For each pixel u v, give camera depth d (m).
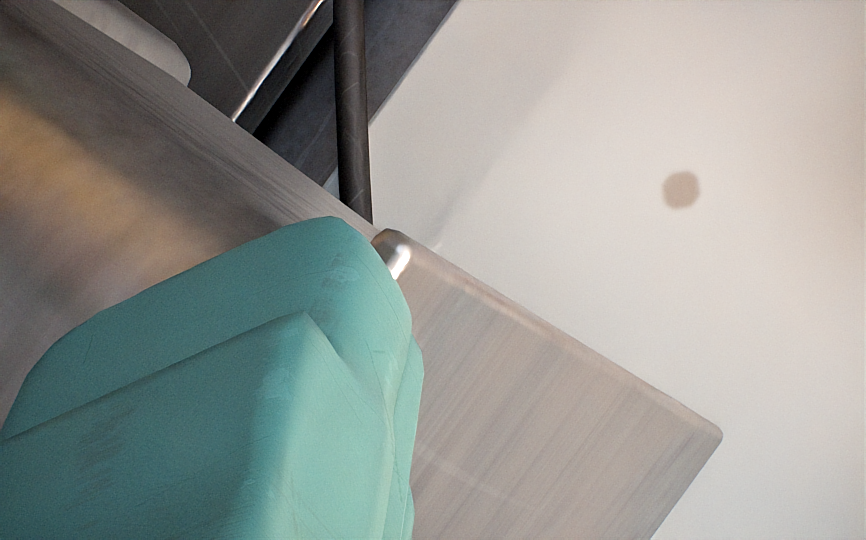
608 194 0.408
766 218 0.399
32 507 0.125
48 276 0.198
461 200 0.415
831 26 0.401
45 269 0.198
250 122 0.445
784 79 0.402
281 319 0.132
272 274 0.150
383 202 0.419
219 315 0.148
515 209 0.412
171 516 0.115
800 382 0.393
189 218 0.201
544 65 0.415
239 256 0.157
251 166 0.257
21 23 0.220
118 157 0.205
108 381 0.148
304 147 0.462
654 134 0.407
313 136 0.462
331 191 0.423
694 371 0.399
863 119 0.397
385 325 0.146
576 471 0.274
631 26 0.412
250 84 0.440
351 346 0.140
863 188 0.395
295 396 0.124
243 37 0.442
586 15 0.414
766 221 0.399
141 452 0.124
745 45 0.405
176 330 0.150
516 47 0.417
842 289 0.394
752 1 0.406
